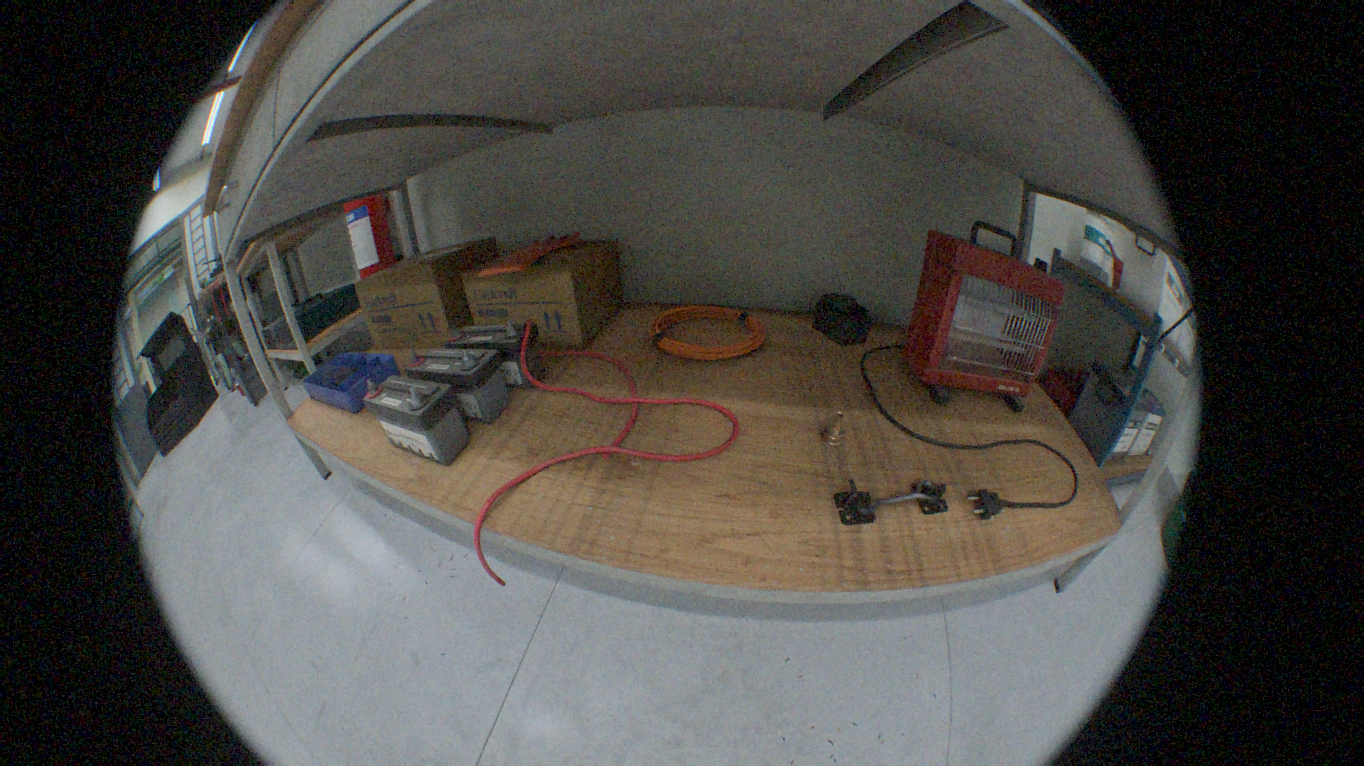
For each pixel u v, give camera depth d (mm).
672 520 304
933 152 440
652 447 388
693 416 430
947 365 410
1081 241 320
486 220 790
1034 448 293
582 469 363
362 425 441
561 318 578
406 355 660
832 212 605
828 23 124
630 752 229
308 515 472
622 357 569
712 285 775
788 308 759
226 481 474
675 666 329
